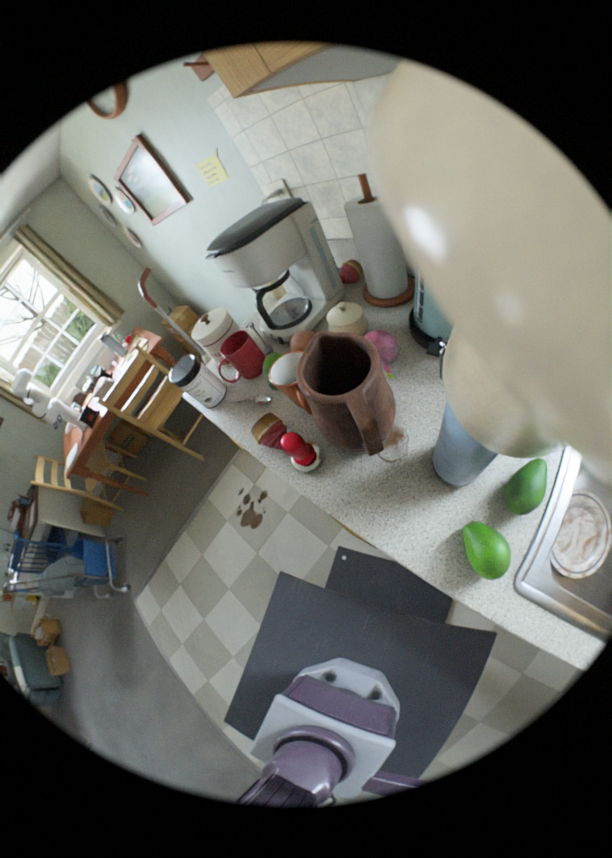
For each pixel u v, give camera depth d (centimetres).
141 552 167.9
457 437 21.0
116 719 95.2
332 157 37.6
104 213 114.4
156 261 152.3
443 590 26.6
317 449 43.8
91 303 150.3
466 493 31.2
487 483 30.3
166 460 201.6
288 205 38.6
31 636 137.5
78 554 153.1
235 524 146.8
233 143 43.4
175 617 130.7
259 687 39.9
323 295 57.9
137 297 187.0
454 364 7.1
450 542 29.3
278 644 44.4
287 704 24.9
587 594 22.0
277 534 133.3
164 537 165.0
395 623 38.3
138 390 126.2
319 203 52.3
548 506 24.0
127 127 41.8
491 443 7.8
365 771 14.1
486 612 22.3
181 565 148.1
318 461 42.8
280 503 141.4
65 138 46.5
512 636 61.2
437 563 28.8
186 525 161.3
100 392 138.0
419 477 35.5
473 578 25.5
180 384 53.6
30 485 160.7
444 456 26.8
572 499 31.6
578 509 30.6
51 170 68.4
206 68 19.4
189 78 22.9
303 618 45.7
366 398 27.7
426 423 38.7
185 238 104.6
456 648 30.6
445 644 32.0
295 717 23.1
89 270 145.0
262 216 38.9
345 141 32.4
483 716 45.0
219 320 58.1
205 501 164.3
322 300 60.0
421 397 41.0
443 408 38.4
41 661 125.7
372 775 13.3
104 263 151.3
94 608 161.7
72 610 172.9
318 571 115.0
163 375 241.2
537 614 18.4
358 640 39.2
